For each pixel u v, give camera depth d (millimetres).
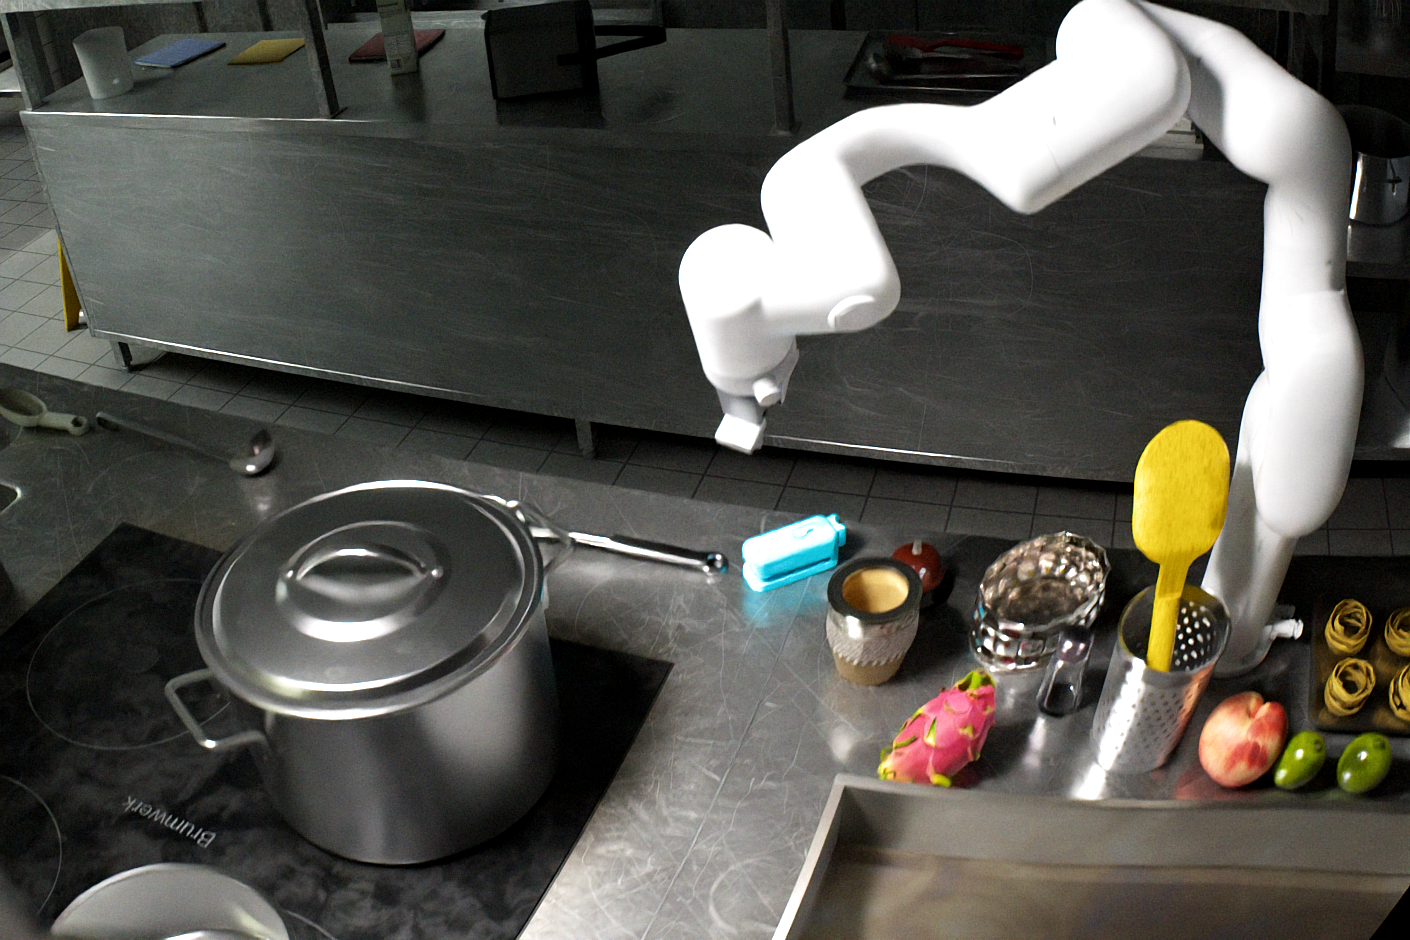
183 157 3106
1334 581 897
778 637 1104
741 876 855
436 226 2798
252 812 1013
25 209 5188
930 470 2620
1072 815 728
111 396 1758
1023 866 771
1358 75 3044
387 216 2857
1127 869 718
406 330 2990
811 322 816
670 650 1122
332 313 3090
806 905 784
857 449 2498
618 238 2570
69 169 3359
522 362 2854
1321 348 671
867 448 2484
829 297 797
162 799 1039
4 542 1459
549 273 2700
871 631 970
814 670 1053
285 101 2991
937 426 2377
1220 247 1898
